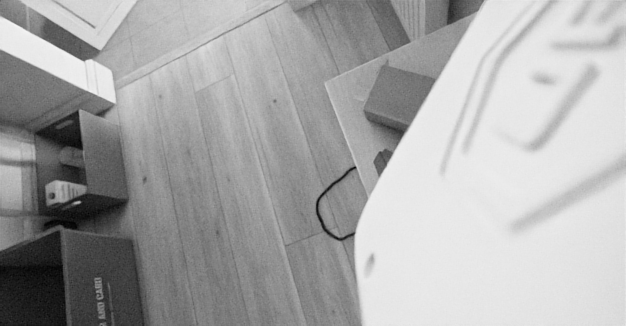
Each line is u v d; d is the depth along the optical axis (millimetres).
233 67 1497
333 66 1350
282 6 1493
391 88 305
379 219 72
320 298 1162
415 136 73
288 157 1318
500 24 59
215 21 1590
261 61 1460
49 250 1294
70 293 1094
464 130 53
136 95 1633
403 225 59
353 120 340
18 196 1499
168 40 1653
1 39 1241
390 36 1306
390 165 81
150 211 1454
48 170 1474
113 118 1644
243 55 1496
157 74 1623
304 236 1228
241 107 1437
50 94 1497
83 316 1107
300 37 1428
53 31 1939
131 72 1678
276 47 1453
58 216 1431
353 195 1209
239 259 1283
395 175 74
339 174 1242
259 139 1375
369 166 325
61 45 1889
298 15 1457
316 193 1251
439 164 56
